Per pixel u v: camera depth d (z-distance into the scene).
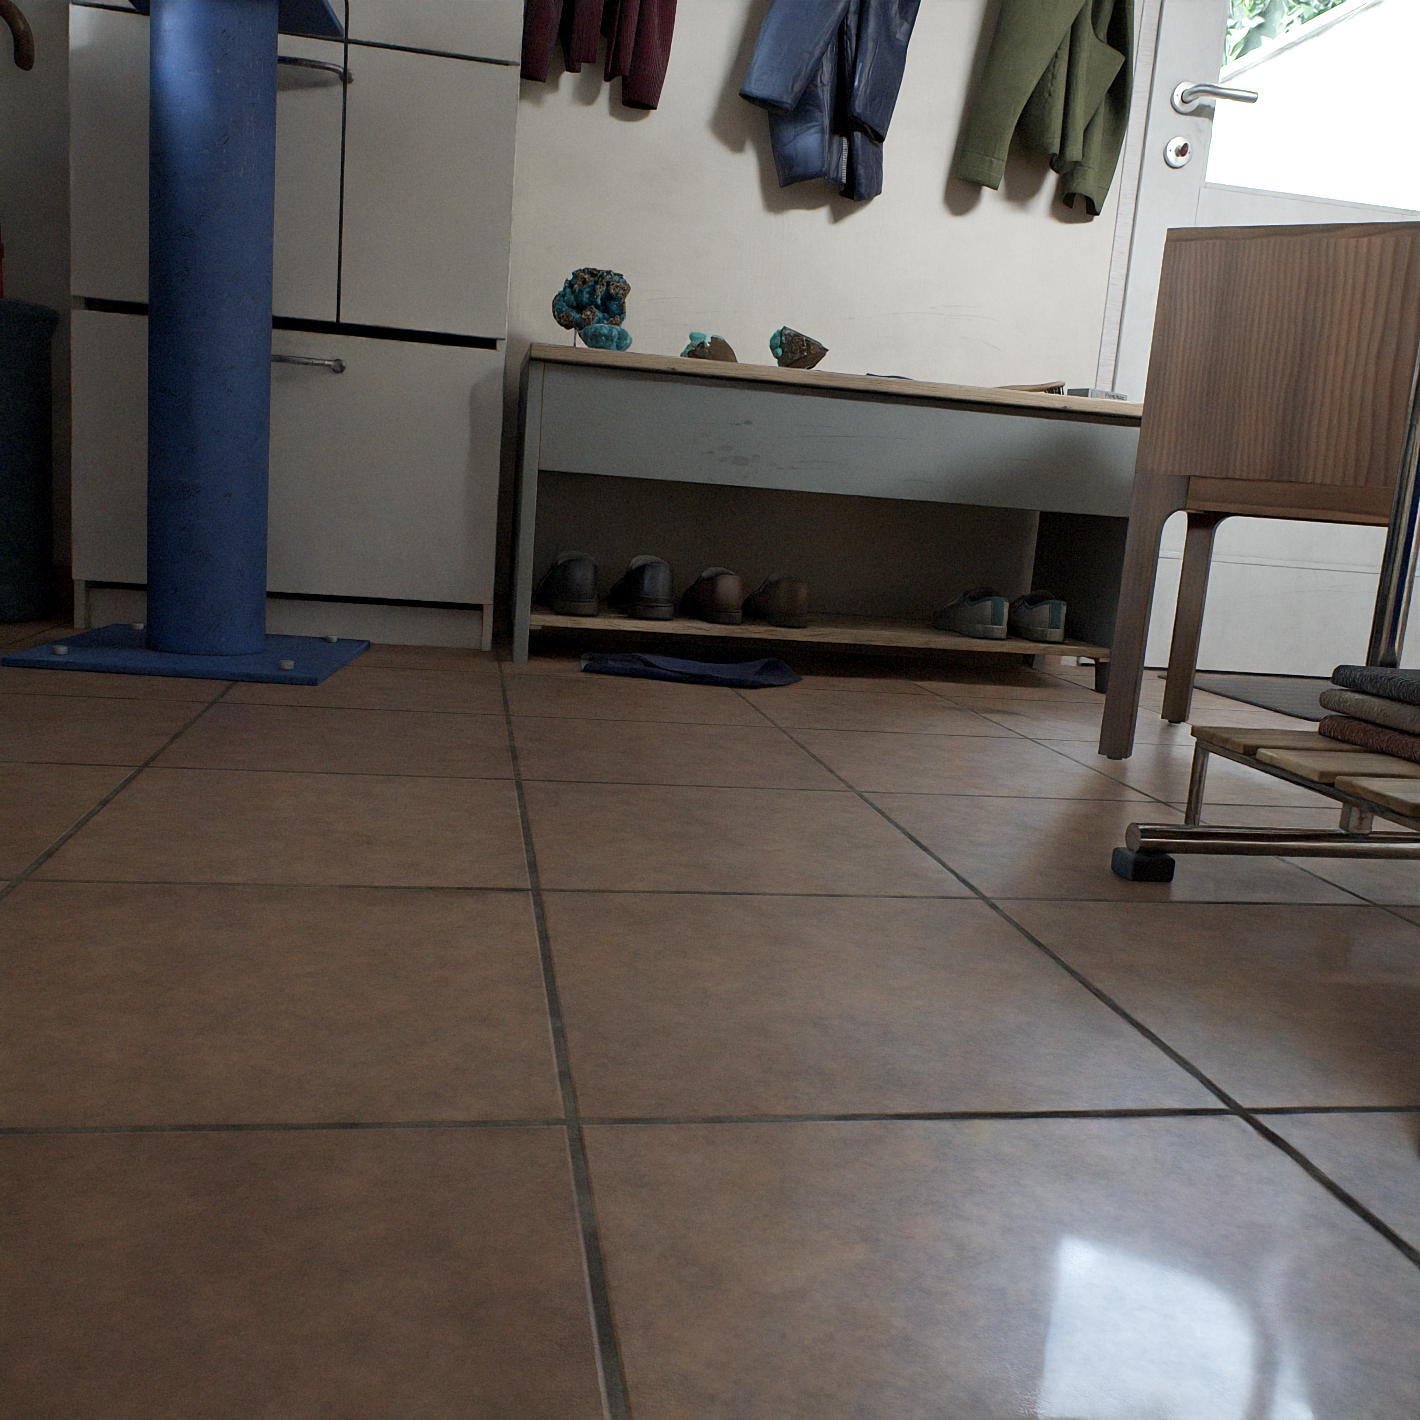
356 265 1.916
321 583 1.988
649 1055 0.651
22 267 2.077
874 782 1.328
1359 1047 0.734
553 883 0.914
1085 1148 0.590
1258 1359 0.449
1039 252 2.373
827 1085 0.633
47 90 2.039
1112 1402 0.422
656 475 1.956
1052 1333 0.455
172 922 0.780
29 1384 0.391
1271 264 1.399
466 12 1.882
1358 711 0.970
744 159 2.249
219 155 1.620
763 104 2.177
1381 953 0.905
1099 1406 0.419
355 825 1.020
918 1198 0.536
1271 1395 0.431
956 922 0.899
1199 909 0.975
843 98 2.200
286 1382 0.401
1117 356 2.425
